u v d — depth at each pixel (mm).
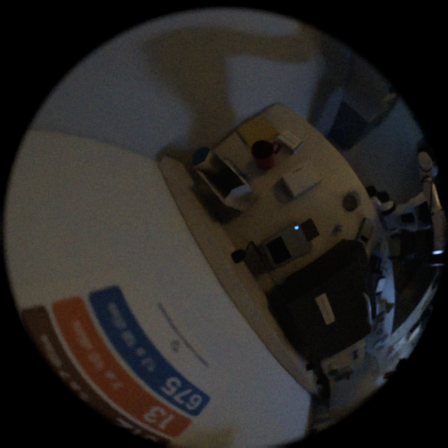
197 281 277
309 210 405
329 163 351
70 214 104
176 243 296
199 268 309
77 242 105
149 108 229
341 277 222
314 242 403
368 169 743
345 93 275
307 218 410
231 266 331
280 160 434
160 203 328
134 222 224
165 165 408
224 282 333
